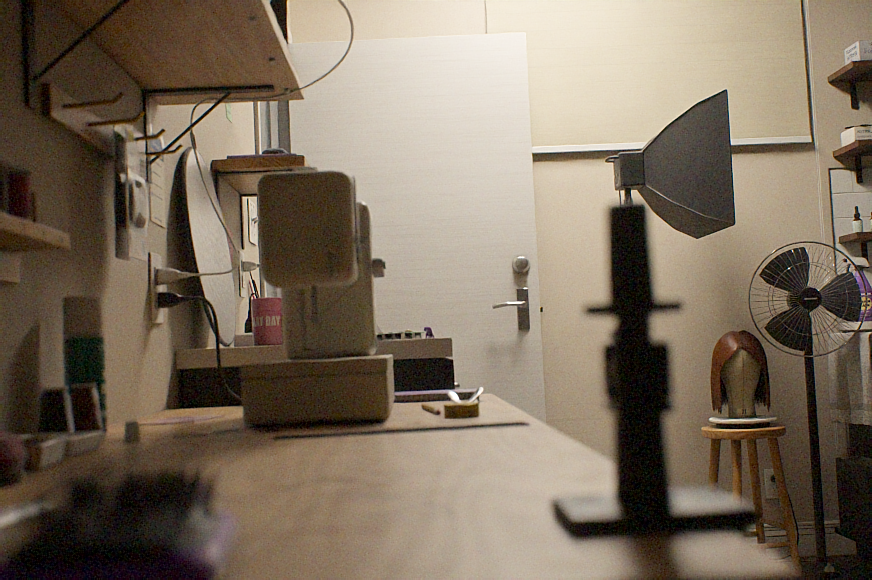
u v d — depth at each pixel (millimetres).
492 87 3852
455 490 613
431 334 2168
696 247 4064
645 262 482
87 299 1167
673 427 4021
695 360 4038
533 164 4064
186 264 1944
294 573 404
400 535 475
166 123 1829
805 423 4037
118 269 1482
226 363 1813
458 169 3836
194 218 1887
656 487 473
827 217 4086
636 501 473
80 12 1280
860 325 3685
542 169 4064
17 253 1074
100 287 1391
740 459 3441
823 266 4074
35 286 1147
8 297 1068
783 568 373
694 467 4014
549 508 532
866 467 3610
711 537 436
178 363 1811
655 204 3679
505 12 4081
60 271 1232
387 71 3858
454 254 3819
